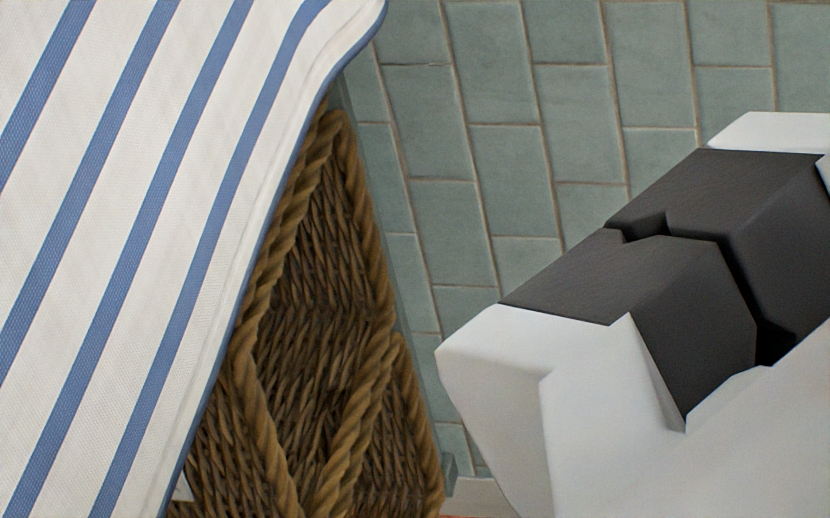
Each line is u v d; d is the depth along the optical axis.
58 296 0.291
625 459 0.096
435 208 1.967
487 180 1.922
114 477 0.309
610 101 1.811
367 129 1.910
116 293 0.310
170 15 0.327
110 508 0.308
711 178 0.128
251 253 0.366
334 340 1.973
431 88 1.851
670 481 0.076
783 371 0.080
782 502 0.070
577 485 0.096
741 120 0.135
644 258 0.122
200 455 1.698
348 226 1.923
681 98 1.787
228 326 0.356
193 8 0.336
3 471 0.275
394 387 2.080
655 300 0.117
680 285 0.118
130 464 0.315
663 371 0.117
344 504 1.855
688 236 0.123
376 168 1.945
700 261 0.118
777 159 0.125
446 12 1.779
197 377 0.342
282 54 0.377
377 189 1.966
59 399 0.292
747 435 0.076
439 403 2.191
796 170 0.122
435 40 1.807
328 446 2.181
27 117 0.279
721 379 0.120
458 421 2.207
